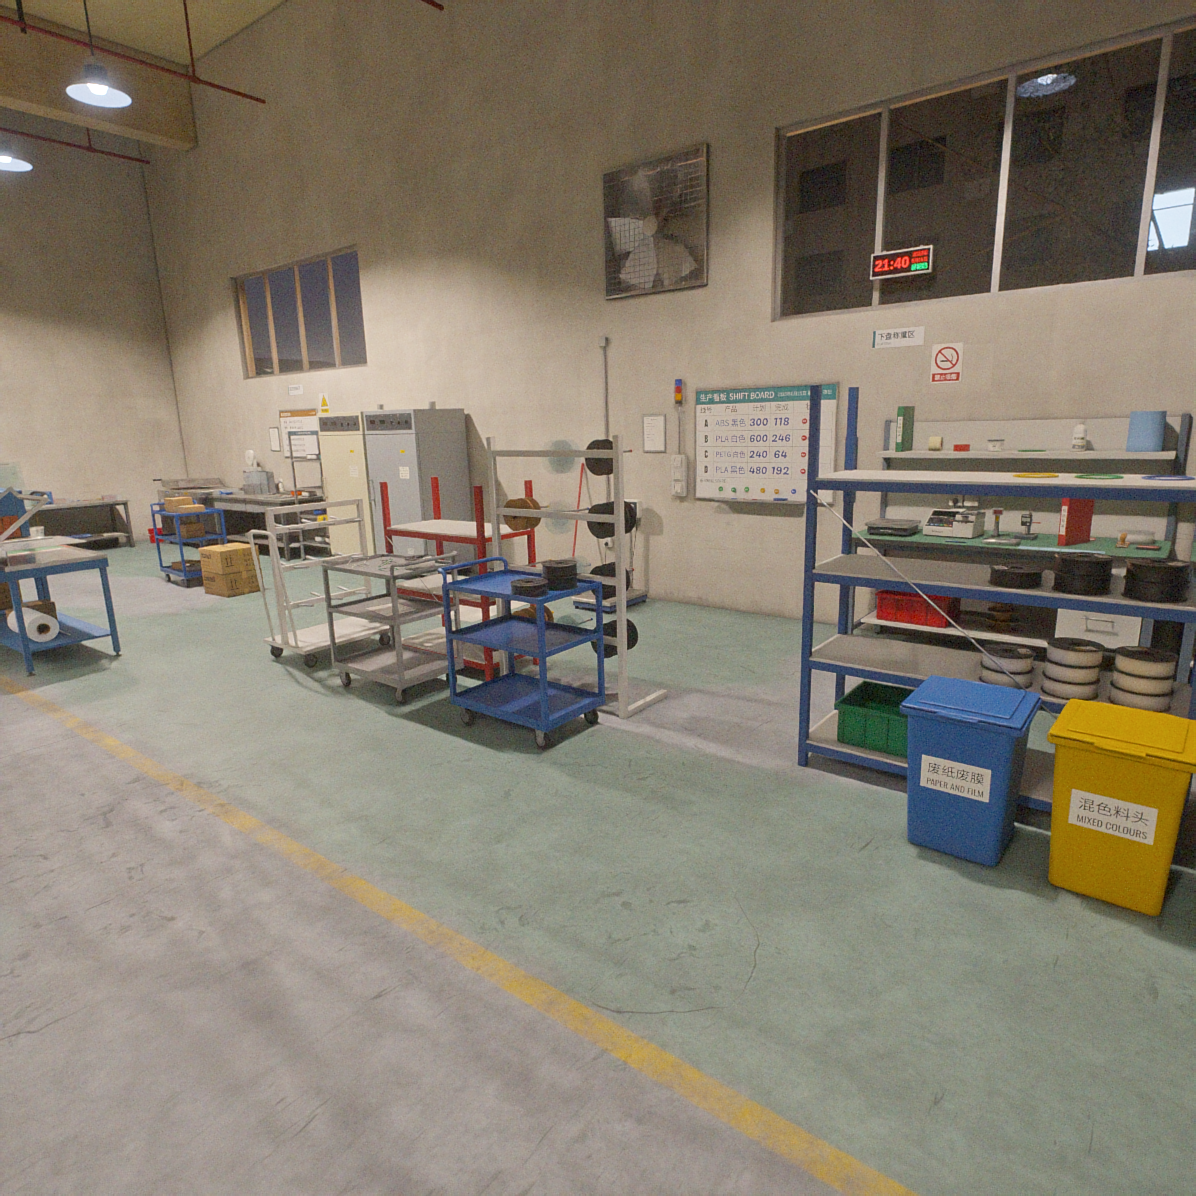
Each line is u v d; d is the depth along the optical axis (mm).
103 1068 2068
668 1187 1704
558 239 7176
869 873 2846
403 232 8442
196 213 10994
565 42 6721
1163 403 4650
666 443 6880
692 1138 1818
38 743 4274
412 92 7955
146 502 12284
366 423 8294
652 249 6639
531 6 6864
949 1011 2181
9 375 10699
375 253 8793
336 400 9798
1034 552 4566
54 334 11055
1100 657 2954
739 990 2283
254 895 2819
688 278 6392
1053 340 4933
